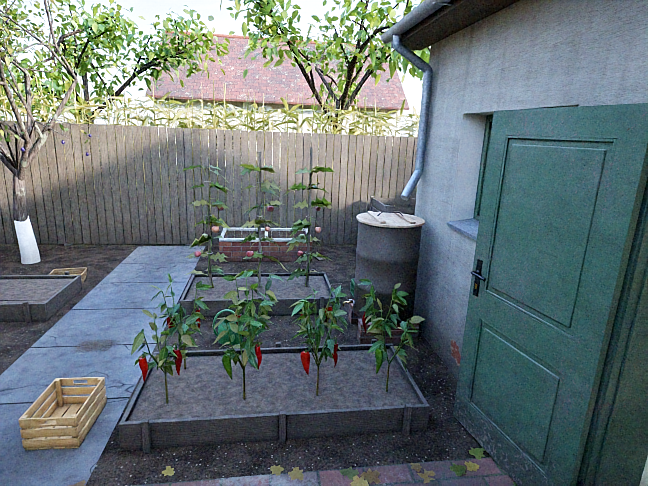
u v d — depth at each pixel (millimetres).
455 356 3233
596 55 1872
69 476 2192
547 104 2194
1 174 5862
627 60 1712
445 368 3359
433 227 3662
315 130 7926
